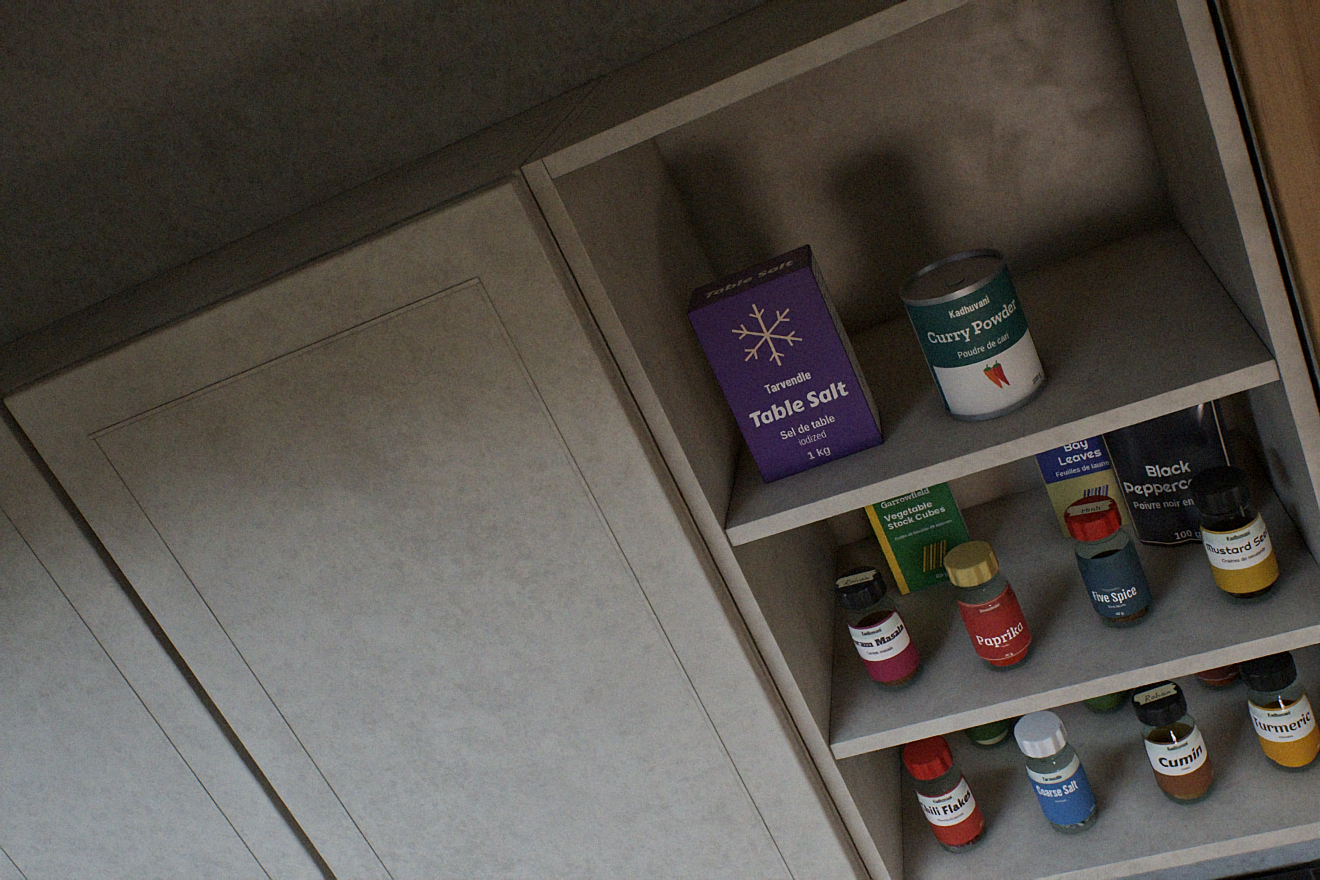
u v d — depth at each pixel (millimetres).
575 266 848
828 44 759
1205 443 981
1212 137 753
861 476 907
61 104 1193
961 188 1086
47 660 1056
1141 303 957
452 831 1072
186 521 969
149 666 1041
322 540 957
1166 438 991
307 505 945
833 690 1059
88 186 1227
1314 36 702
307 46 1131
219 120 1176
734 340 915
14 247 1270
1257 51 710
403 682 1007
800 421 936
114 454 951
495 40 1103
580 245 841
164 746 1080
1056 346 955
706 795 1010
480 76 1119
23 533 999
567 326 847
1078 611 1011
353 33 1120
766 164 1103
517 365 865
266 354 892
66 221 1248
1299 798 980
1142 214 1072
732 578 939
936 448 896
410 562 953
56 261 1269
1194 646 920
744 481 983
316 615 990
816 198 1110
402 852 1092
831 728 1016
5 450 966
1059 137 1055
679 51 1008
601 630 954
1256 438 1044
